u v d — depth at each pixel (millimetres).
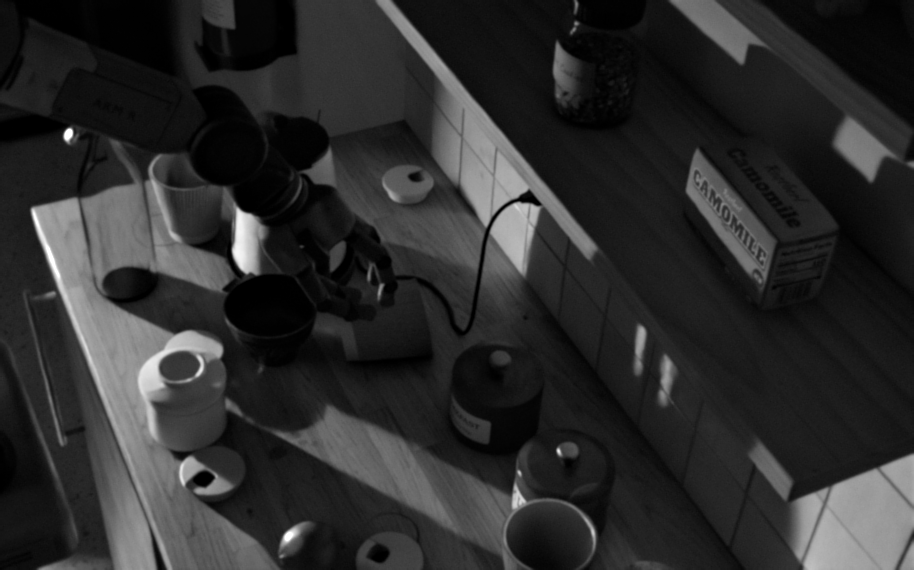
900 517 1219
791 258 1079
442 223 1946
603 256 1160
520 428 1601
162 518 1531
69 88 1072
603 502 1488
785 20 845
